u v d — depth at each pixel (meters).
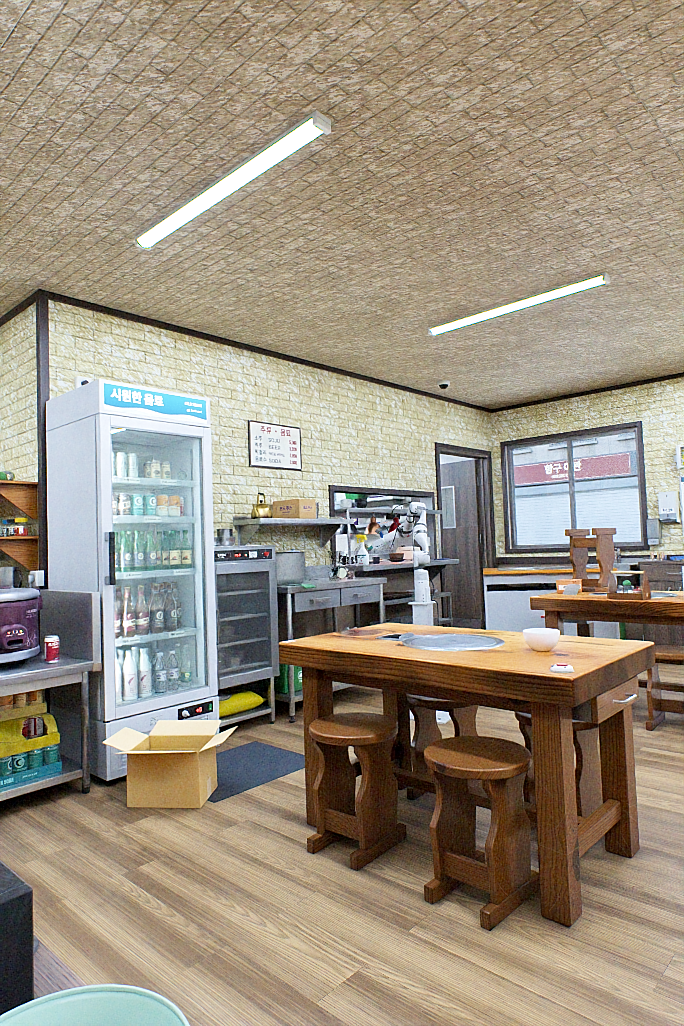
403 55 1.923
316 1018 1.474
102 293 3.601
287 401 4.869
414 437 6.062
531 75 2.024
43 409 3.482
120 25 1.777
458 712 2.650
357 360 5.082
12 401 3.811
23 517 3.675
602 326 4.467
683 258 3.409
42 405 3.479
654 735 3.465
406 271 3.451
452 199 2.741
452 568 7.299
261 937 1.788
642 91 2.115
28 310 3.658
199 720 3.071
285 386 4.861
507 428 7.037
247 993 1.565
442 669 2.009
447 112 2.185
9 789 2.682
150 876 2.146
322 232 2.989
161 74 1.965
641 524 6.103
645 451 6.049
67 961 1.713
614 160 2.498
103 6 1.714
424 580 4.076
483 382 5.930
